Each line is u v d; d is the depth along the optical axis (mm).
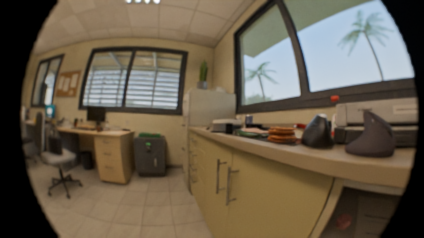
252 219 279
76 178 646
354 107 180
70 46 819
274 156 230
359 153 89
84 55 1126
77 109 1151
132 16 1117
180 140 2130
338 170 101
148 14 1200
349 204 177
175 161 2068
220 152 529
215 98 1406
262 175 280
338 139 195
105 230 317
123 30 1361
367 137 81
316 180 146
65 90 929
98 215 411
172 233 586
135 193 996
